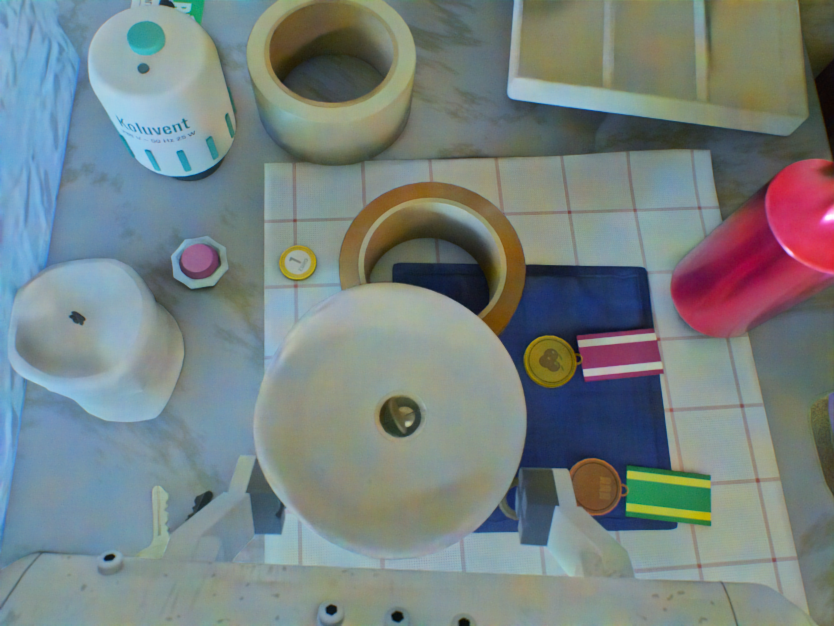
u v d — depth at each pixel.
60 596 0.164
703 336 0.445
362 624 0.161
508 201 0.467
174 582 0.169
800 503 0.416
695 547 0.404
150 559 0.175
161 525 0.385
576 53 0.460
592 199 0.471
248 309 0.432
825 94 0.654
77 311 0.358
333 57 0.494
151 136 0.386
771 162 0.491
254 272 0.440
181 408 0.410
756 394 0.435
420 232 0.444
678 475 0.413
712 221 0.472
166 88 0.362
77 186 0.451
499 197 0.467
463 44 0.505
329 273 0.443
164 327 0.387
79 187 0.451
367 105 0.425
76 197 0.448
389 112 0.434
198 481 0.398
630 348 0.436
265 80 0.427
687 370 0.438
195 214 0.450
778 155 0.493
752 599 0.170
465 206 0.406
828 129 0.646
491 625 0.162
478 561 0.394
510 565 0.394
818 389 0.440
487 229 0.403
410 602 0.166
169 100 0.364
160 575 0.170
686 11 0.477
